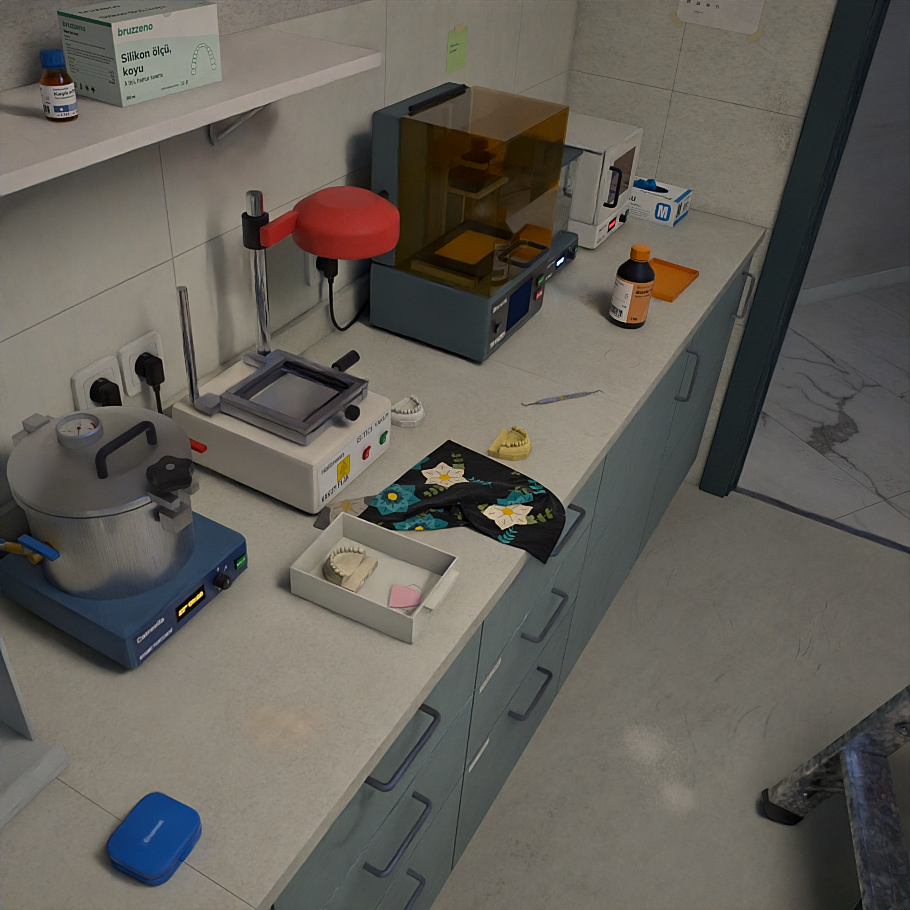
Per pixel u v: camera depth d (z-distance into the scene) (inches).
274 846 37.67
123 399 55.27
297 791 39.81
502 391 67.23
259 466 54.03
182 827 36.98
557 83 97.33
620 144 84.63
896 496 119.08
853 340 153.80
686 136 96.43
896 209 161.49
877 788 69.54
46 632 46.01
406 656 46.39
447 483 57.50
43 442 43.09
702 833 78.16
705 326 86.90
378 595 49.50
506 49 84.08
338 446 53.59
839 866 76.38
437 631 47.90
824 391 139.52
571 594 73.56
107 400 52.02
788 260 96.98
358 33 63.35
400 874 56.13
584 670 92.03
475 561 52.39
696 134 95.81
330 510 54.39
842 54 84.70
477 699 58.00
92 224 48.50
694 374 82.84
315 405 55.17
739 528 111.69
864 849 65.35
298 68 47.16
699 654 94.74
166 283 55.11
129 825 36.87
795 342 151.75
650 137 98.38
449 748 56.03
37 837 37.21
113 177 48.65
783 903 73.47
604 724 86.81
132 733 41.59
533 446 61.89
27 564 45.69
